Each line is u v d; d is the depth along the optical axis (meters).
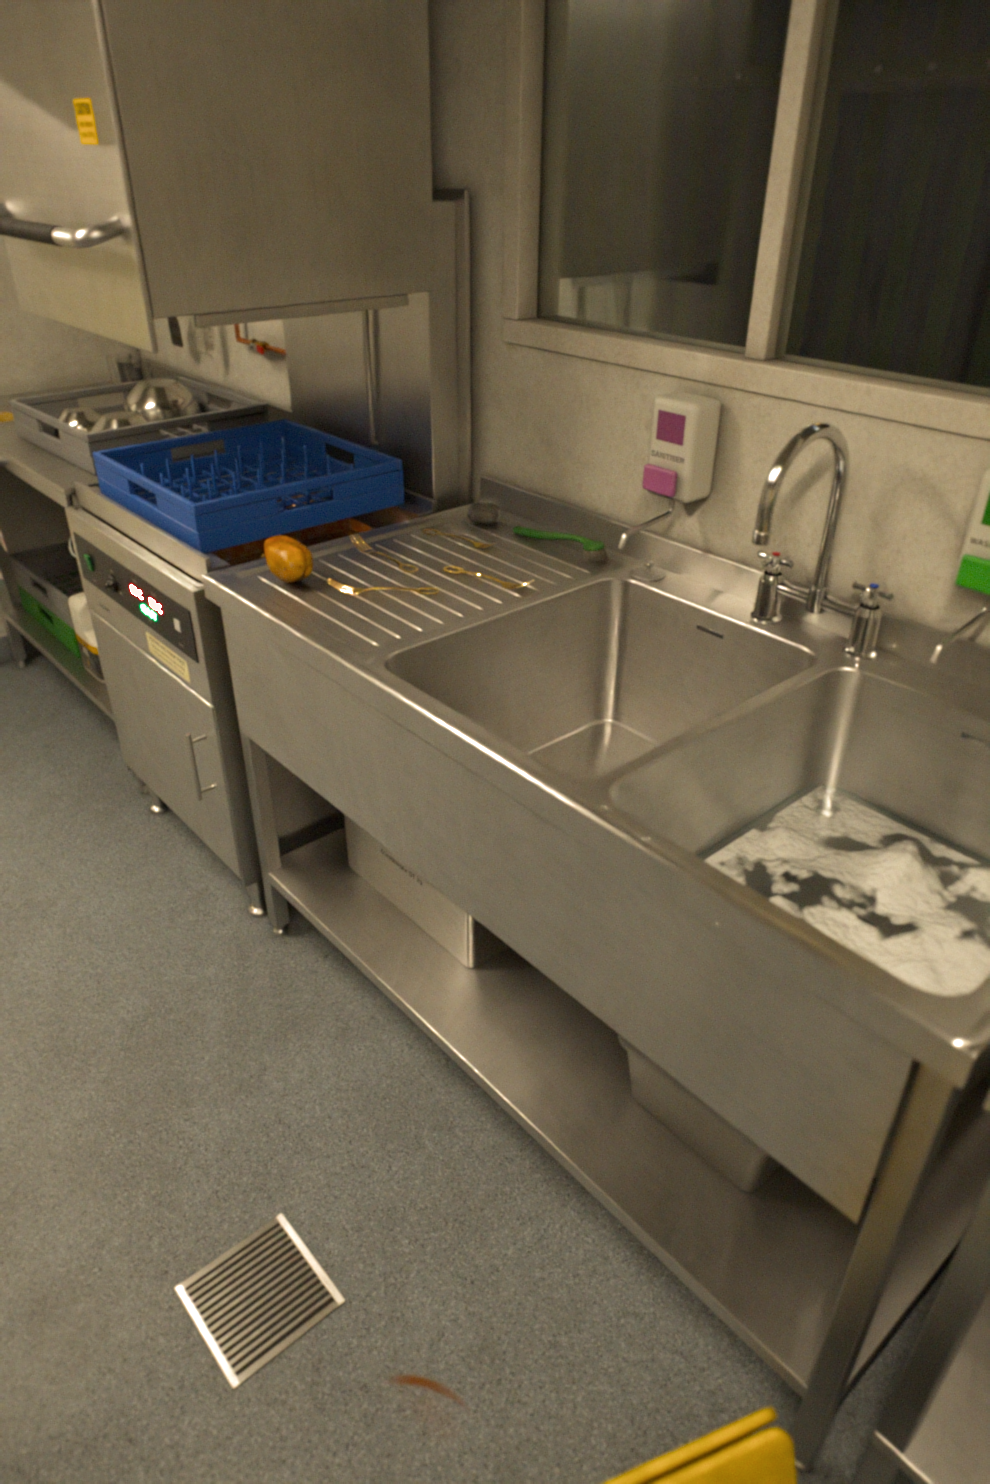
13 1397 1.445
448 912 1.904
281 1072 1.954
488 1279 1.600
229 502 1.913
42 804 2.739
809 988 0.995
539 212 1.873
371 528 2.326
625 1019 1.277
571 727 1.923
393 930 2.021
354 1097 1.904
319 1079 1.940
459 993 1.872
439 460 2.151
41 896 2.405
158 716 2.274
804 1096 1.066
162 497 1.967
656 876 1.119
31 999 2.116
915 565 1.492
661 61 3.101
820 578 1.553
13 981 2.161
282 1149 1.804
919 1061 0.919
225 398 2.739
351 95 1.672
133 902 2.388
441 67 1.872
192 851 2.562
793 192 1.471
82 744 3.014
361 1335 1.524
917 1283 1.400
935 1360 1.090
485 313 2.012
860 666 1.520
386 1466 1.373
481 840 1.398
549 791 1.222
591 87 3.298
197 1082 1.932
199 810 2.283
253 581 1.814
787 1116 1.099
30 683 3.351
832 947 0.985
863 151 2.731
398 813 1.565
